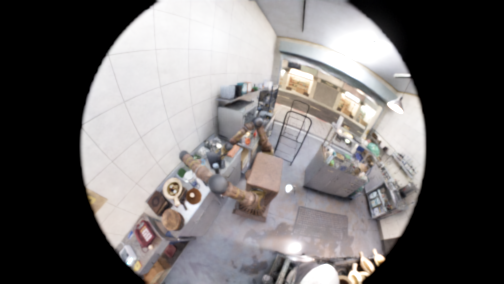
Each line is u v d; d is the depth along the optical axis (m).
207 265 0.638
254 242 1.053
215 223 1.217
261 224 1.303
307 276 0.268
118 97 0.188
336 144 3.374
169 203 0.628
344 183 1.298
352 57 1.153
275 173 0.710
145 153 0.502
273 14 0.791
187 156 0.477
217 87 1.093
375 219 0.885
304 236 1.089
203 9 0.264
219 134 1.533
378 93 1.123
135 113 0.341
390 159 1.079
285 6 0.520
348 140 1.125
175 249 0.599
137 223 0.342
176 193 0.683
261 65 1.911
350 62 1.323
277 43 1.991
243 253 0.893
